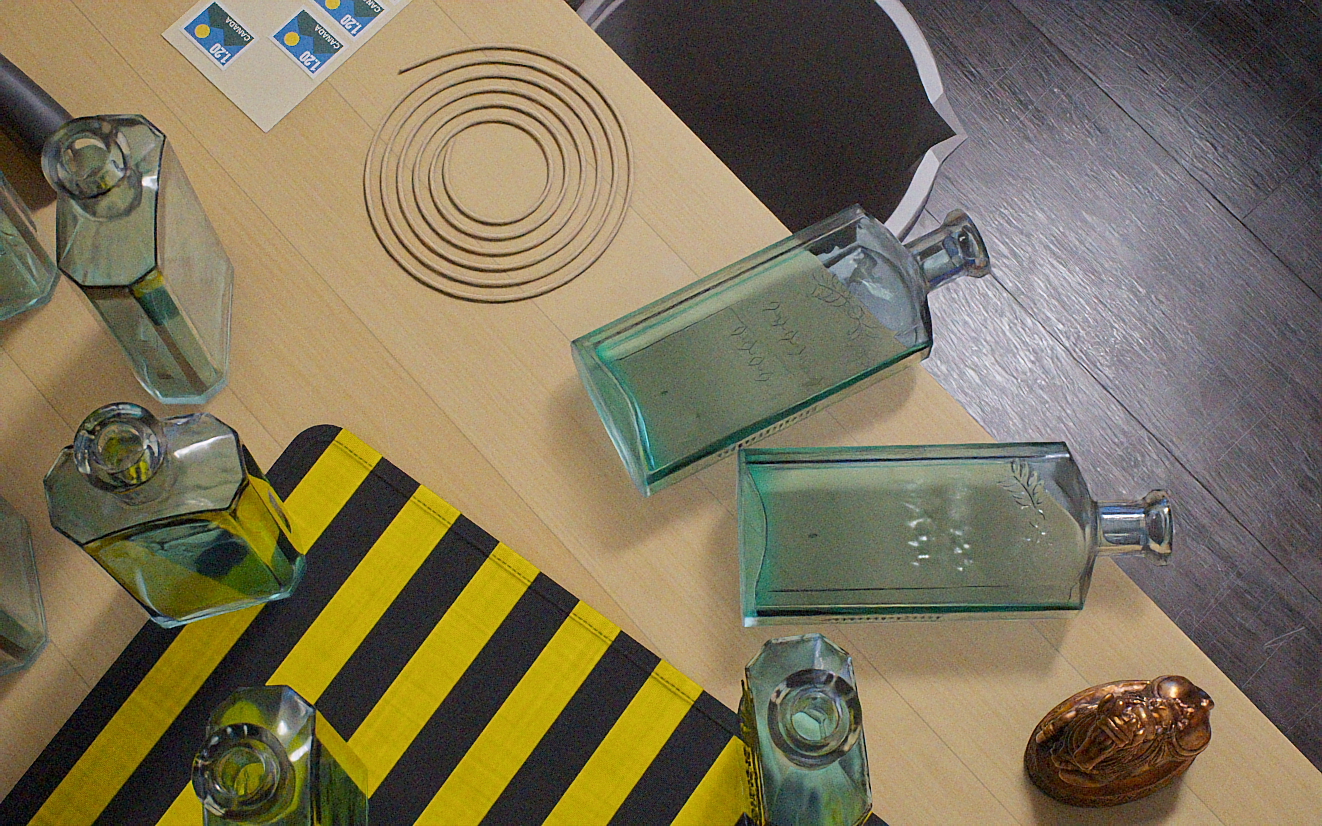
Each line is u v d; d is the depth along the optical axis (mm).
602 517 984
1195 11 1915
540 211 1030
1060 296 1832
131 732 948
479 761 946
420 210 1029
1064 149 1874
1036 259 1842
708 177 1036
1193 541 1767
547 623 965
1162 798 947
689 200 1032
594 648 961
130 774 943
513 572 972
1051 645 968
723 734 950
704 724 951
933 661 965
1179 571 1760
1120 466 1787
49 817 937
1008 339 1820
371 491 983
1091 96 1889
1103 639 969
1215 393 1807
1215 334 1823
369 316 1013
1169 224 1853
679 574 976
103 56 1053
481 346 1009
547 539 981
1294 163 1871
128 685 955
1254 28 1910
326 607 966
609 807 940
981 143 1875
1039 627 970
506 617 965
